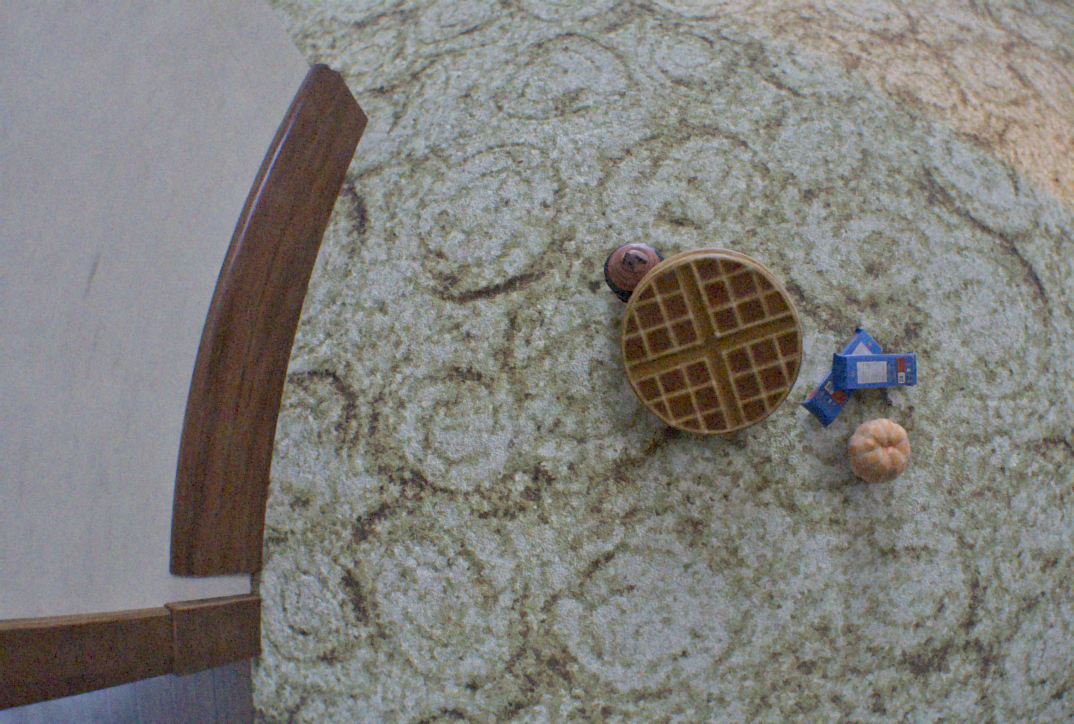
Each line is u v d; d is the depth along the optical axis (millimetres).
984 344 586
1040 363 581
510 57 686
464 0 727
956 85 686
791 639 514
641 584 528
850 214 622
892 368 539
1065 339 589
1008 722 478
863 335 558
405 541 535
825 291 599
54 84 172
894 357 540
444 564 531
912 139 654
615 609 522
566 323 589
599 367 578
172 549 381
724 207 622
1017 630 506
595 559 534
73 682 209
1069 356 583
